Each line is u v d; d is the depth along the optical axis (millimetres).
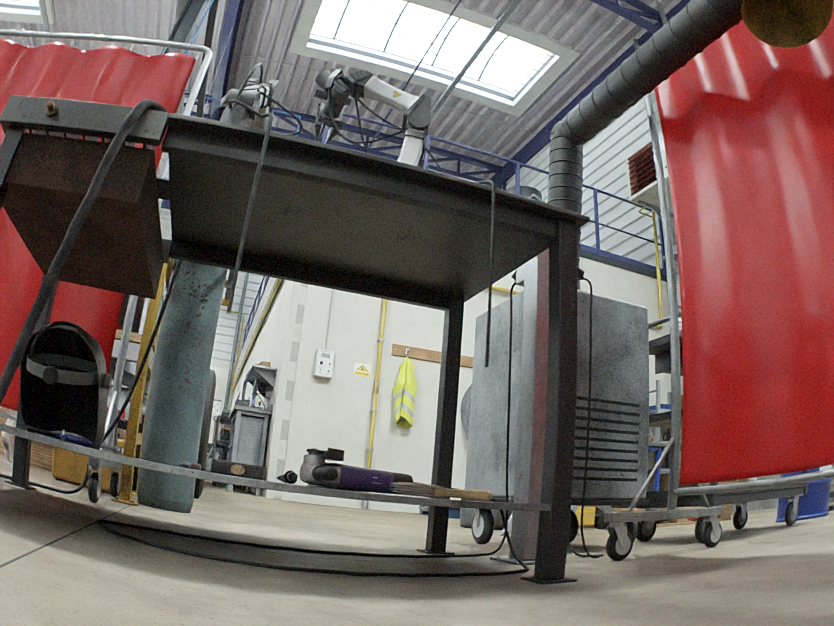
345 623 651
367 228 1520
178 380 2047
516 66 11481
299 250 1692
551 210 1338
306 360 5901
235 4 8428
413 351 6312
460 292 1922
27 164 956
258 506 3461
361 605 782
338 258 1729
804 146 1318
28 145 964
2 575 433
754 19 1198
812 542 1272
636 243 8952
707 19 1399
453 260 1675
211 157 1123
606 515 1567
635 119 9343
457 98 11994
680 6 7969
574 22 9303
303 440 5680
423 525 3394
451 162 14450
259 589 795
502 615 765
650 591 923
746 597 705
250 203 1012
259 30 10024
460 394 6400
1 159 923
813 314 1289
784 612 540
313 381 5871
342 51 10724
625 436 2009
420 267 1746
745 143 1613
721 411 1552
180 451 1992
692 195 1859
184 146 1094
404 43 10994
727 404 1529
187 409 2045
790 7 1147
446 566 1371
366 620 682
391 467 5921
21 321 1741
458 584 1072
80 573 583
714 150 1718
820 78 1271
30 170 956
